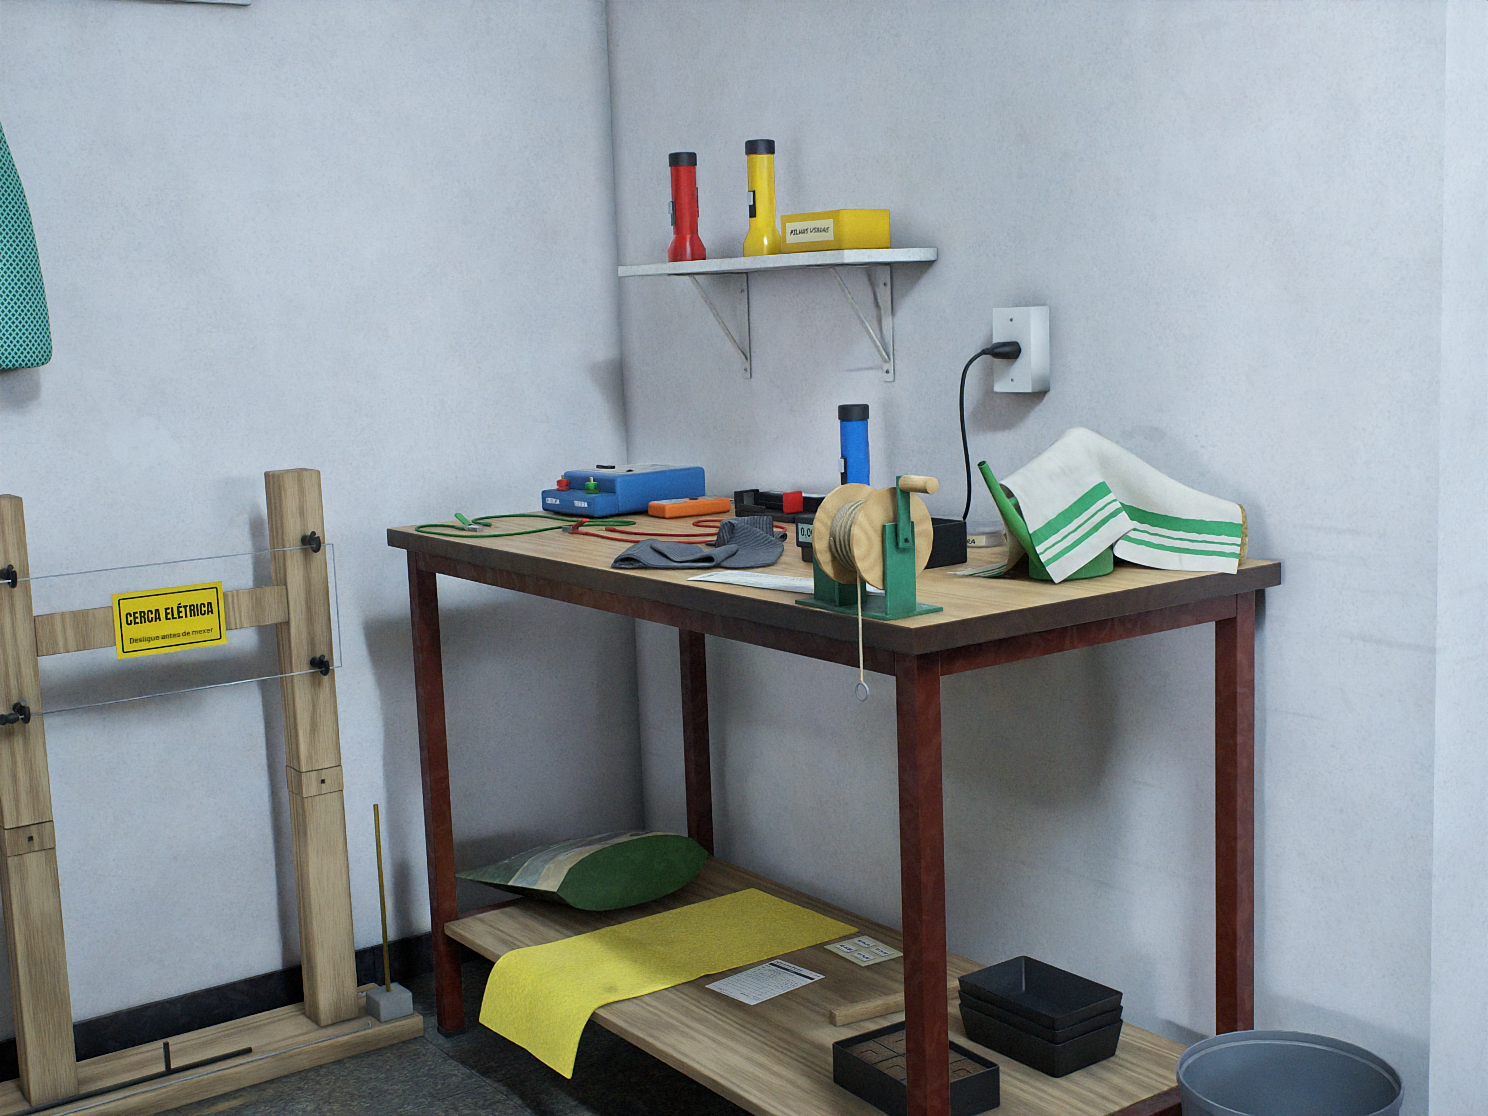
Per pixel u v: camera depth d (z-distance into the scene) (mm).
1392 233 2046
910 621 1891
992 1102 2210
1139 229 2350
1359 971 2198
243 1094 2807
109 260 2854
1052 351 2502
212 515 2989
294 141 3012
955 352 2664
